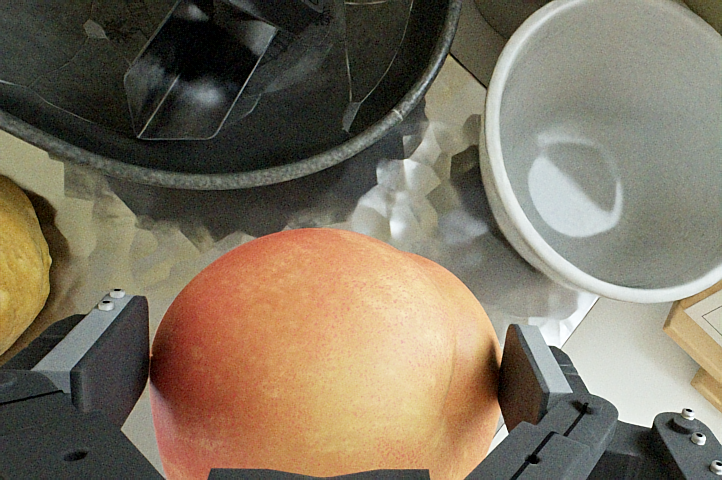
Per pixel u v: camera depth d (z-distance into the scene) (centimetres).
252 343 13.2
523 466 9.7
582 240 38.3
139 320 13.5
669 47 33.8
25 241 26.5
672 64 34.7
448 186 36.3
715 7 43.3
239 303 13.6
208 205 31.8
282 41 32.3
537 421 13.5
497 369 16.9
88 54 28.8
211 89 28.4
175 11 26.4
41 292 27.8
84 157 24.0
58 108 26.3
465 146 36.9
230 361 13.1
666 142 38.1
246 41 29.9
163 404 13.7
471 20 37.7
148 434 30.1
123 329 12.5
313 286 13.8
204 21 29.9
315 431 13.0
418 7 32.0
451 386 15.6
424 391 14.2
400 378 13.8
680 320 38.3
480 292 36.5
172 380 13.5
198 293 14.1
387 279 14.5
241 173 26.2
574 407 12.7
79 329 11.8
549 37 31.2
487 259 36.8
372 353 13.5
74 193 29.7
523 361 14.9
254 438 12.8
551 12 29.3
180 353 13.5
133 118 26.3
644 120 38.2
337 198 34.1
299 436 12.9
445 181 36.3
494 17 36.8
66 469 7.7
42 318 28.9
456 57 37.2
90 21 29.2
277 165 27.1
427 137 36.1
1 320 25.4
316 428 13.0
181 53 28.7
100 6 29.4
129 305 13.0
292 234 15.4
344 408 13.1
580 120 38.5
